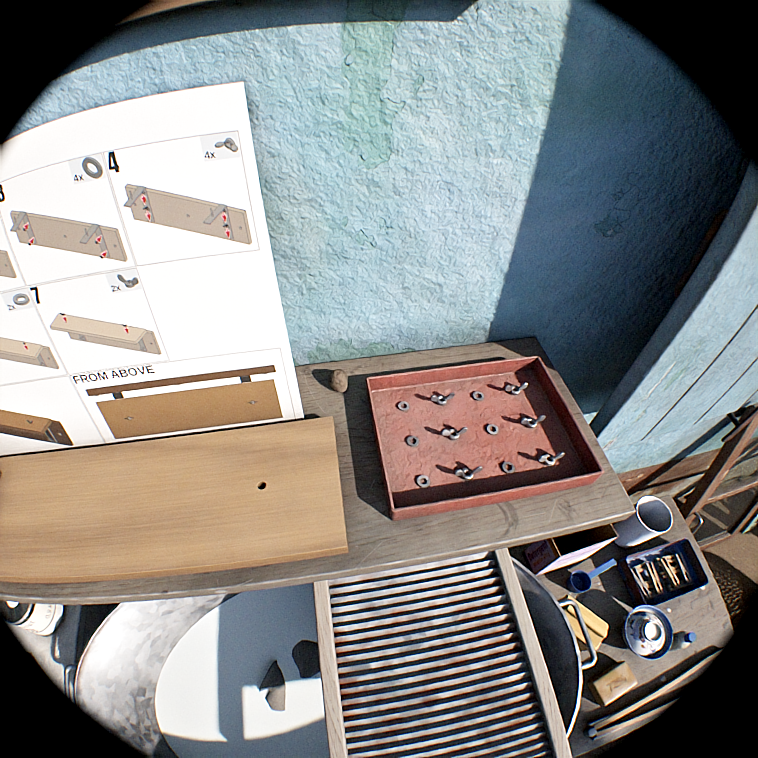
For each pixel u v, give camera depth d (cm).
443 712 47.3
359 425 40.0
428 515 33.8
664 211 36.8
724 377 43.7
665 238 39.6
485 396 41.9
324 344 44.3
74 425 35.8
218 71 23.1
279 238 33.5
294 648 68.2
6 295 28.1
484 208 34.3
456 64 25.0
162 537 30.7
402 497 34.6
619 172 32.9
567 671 52.7
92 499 32.7
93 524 31.2
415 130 28.3
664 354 35.1
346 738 45.7
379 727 46.1
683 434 85.3
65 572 28.3
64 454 35.6
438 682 49.6
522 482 35.4
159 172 25.8
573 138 30.1
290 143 27.6
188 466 35.0
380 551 31.8
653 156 31.9
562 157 31.3
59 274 28.1
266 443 36.6
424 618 55.6
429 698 48.6
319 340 43.7
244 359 34.9
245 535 30.9
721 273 27.6
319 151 28.4
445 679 50.0
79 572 28.4
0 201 24.1
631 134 30.2
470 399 41.7
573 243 38.7
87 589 29.2
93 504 32.4
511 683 49.4
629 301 46.7
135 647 60.3
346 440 38.8
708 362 39.2
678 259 42.3
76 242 27.2
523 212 35.1
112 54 20.5
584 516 33.4
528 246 38.2
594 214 36.2
